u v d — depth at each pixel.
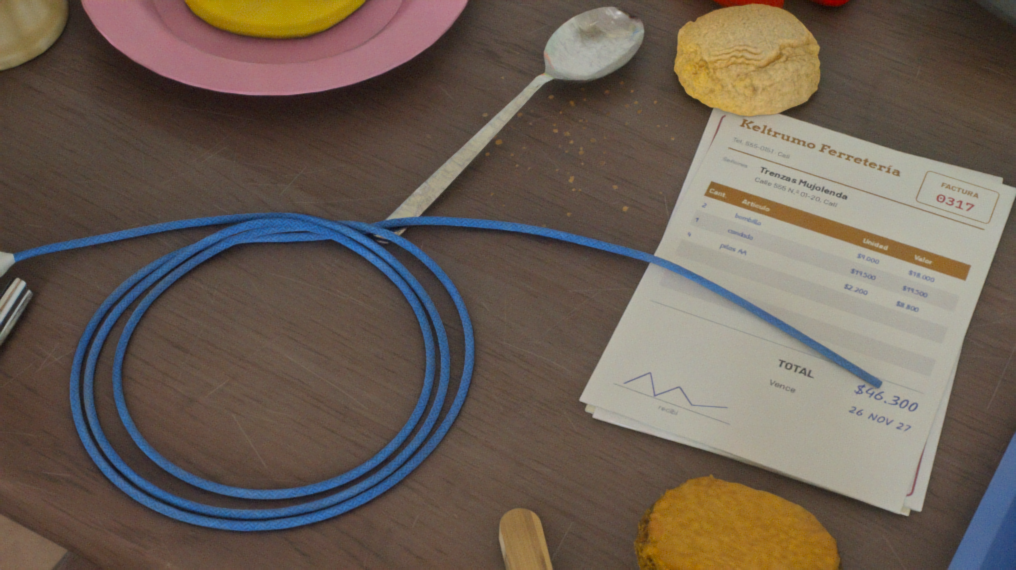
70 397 0.837
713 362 0.860
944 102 0.975
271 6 0.980
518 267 0.896
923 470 0.827
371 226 0.899
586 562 0.796
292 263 0.894
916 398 0.851
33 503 0.809
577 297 0.886
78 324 0.867
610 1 1.015
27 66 0.971
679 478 0.824
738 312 0.879
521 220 0.915
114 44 0.952
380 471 0.817
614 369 0.856
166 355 0.857
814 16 1.013
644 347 0.864
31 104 0.954
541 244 0.906
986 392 0.858
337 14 0.983
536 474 0.823
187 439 0.829
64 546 0.823
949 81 0.985
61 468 0.817
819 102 0.972
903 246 0.907
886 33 1.006
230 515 0.801
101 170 0.927
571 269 0.897
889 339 0.871
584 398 0.845
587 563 0.796
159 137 0.942
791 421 0.840
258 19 0.975
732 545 0.764
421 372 0.856
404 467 0.818
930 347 0.869
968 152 0.953
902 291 0.890
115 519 0.802
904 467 0.827
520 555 0.784
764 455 0.829
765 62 0.958
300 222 0.897
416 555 0.795
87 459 0.820
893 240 0.910
